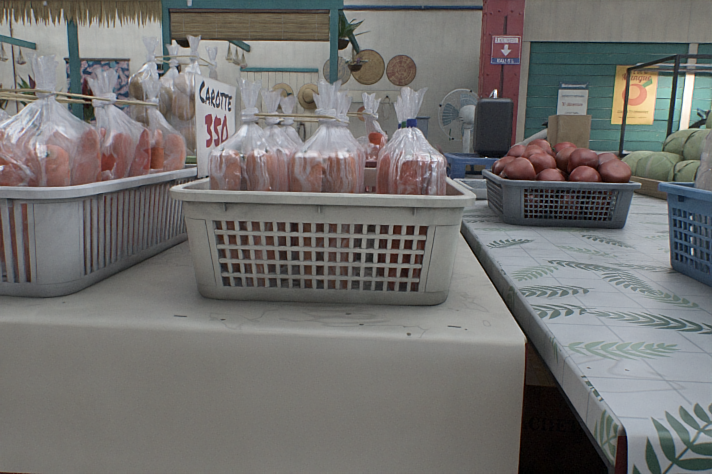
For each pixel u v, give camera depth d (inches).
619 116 232.19
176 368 20.03
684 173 65.66
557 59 230.22
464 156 85.22
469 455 19.67
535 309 22.57
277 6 203.79
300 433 19.96
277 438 20.05
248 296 22.82
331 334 19.68
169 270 27.60
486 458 19.64
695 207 27.16
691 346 18.87
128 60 327.33
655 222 46.85
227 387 19.97
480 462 19.68
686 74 226.74
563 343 18.90
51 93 23.83
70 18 209.37
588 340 19.23
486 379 19.28
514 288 25.85
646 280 27.58
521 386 19.23
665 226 44.81
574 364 17.25
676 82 185.83
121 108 332.62
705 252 26.61
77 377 20.36
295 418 19.91
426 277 22.28
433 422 19.60
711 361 17.62
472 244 39.94
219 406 20.08
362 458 19.91
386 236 21.87
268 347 19.76
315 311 21.73
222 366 19.89
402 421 19.67
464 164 78.07
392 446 19.80
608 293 25.12
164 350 20.01
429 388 19.46
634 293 25.21
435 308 22.43
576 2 224.65
